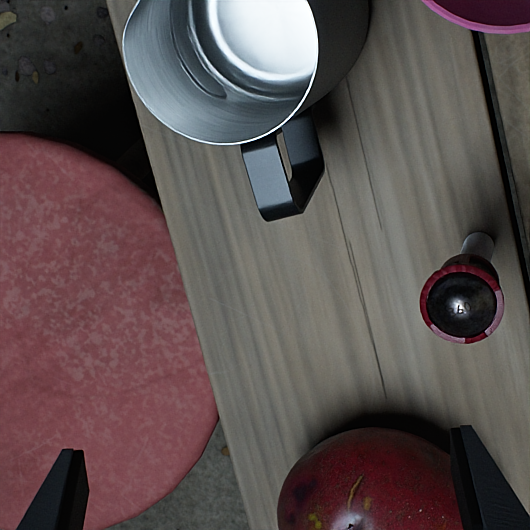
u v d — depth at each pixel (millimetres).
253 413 621
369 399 605
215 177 591
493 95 1293
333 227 585
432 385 596
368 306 592
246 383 617
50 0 1365
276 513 633
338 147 574
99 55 1370
